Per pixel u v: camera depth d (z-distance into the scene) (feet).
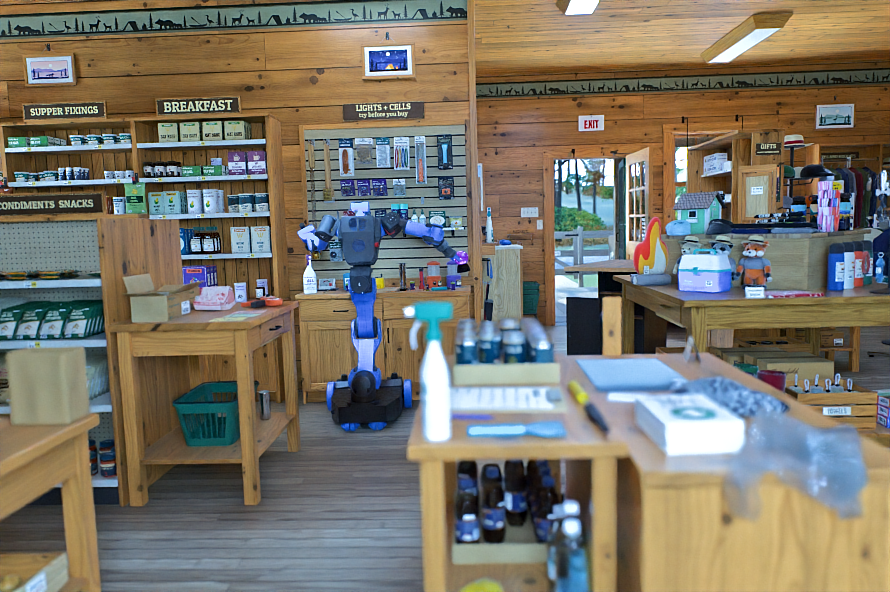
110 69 16.713
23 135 16.761
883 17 20.084
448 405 4.466
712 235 12.884
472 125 16.270
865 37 22.293
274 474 11.372
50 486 6.033
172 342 9.962
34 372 6.226
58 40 16.690
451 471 7.368
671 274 13.717
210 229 16.189
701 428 4.261
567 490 7.515
